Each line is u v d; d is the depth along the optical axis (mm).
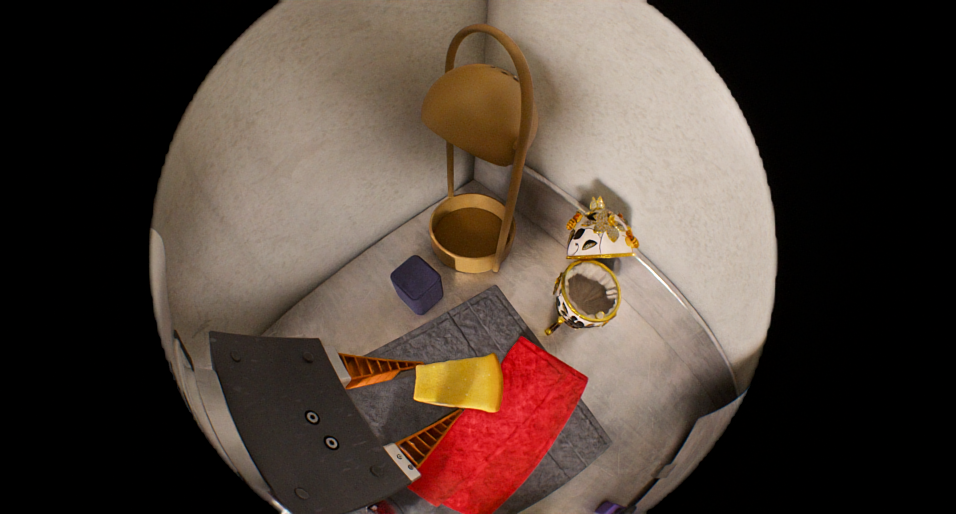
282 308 340
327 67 177
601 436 249
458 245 406
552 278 386
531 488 216
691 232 222
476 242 410
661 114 177
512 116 197
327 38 148
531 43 235
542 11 183
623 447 235
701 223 203
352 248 390
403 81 256
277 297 320
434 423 158
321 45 151
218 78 72
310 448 72
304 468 59
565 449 245
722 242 181
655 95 167
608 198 311
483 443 251
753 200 104
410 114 302
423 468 229
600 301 314
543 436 256
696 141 156
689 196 203
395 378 186
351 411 109
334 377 121
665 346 316
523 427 261
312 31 128
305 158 236
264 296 297
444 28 225
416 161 370
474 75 187
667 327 305
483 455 242
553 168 357
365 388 290
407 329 342
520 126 193
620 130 236
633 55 152
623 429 252
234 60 75
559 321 310
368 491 70
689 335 267
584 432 256
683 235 235
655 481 166
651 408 262
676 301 272
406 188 394
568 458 237
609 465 221
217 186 159
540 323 348
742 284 159
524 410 273
